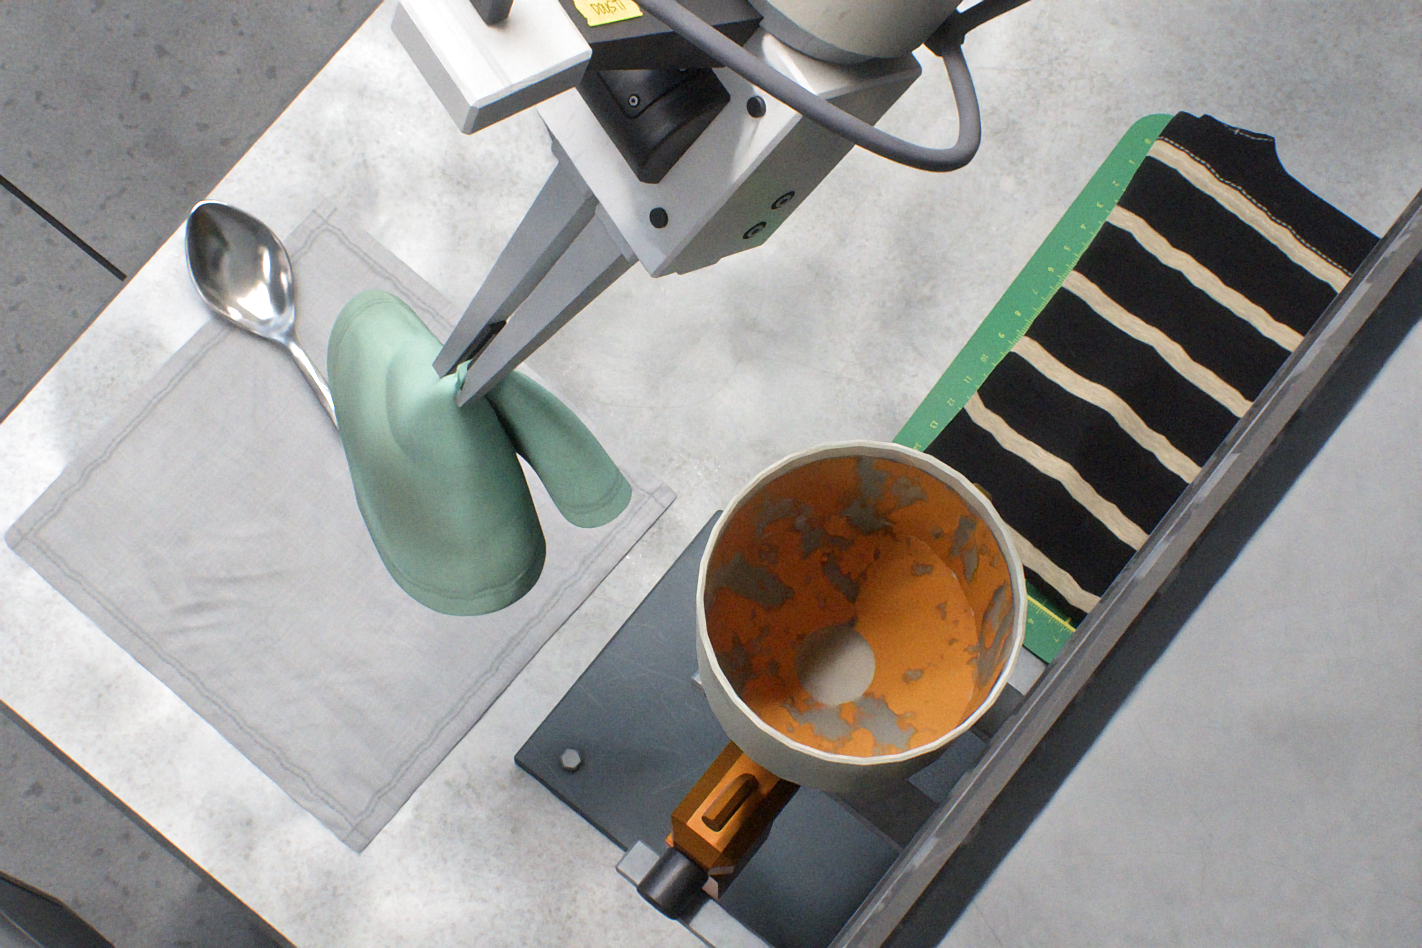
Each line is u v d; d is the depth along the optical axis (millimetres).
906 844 925
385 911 1162
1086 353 1216
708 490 1211
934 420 1218
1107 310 1222
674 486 1211
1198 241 1232
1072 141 1255
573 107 813
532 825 1173
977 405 1206
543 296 868
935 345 1230
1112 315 1222
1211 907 514
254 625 1190
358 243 1234
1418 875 516
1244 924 513
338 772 1175
